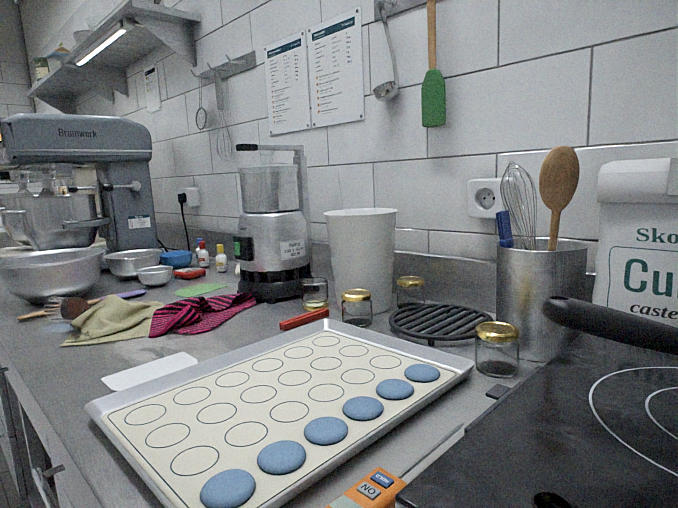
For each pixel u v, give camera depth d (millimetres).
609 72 651
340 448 434
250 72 1287
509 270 621
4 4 3099
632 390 381
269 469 401
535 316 603
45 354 731
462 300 871
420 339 717
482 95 796
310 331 757
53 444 522
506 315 636
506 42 751
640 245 507
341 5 1000
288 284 975
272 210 959
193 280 1230
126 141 1429
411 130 917
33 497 1423
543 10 702
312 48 1083
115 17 1387
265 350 691
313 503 368
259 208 958
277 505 357
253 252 964
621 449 304
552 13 693
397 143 948
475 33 787
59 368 671
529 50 726
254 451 436
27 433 1409
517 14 731
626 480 274
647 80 620
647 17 609
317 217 1173
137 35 1539
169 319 849
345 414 492
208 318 868
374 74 963
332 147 1092
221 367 636
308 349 688
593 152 682
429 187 907
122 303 861
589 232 704
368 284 838
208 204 1593
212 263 1473
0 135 1230
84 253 1207
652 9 604
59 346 765
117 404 539
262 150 998
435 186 896
